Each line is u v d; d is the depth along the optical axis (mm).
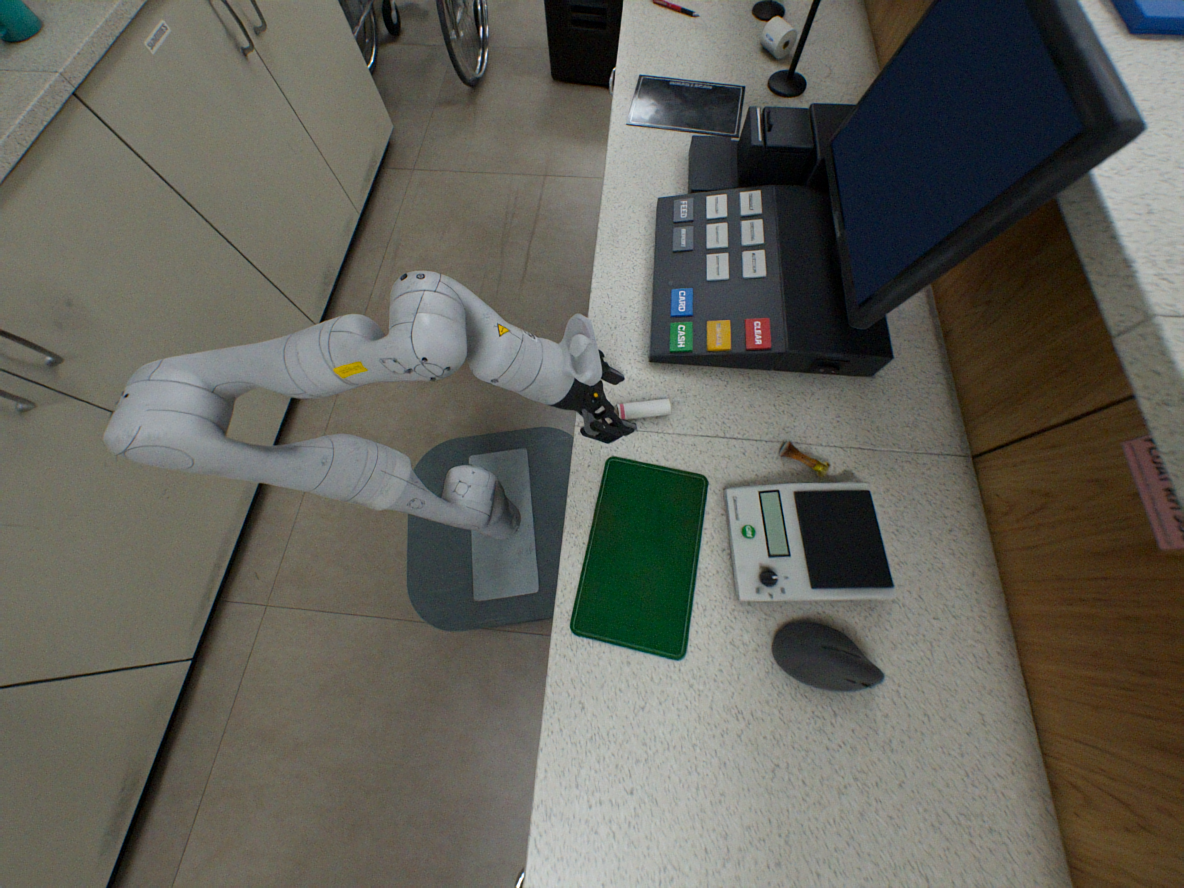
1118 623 458
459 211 1863
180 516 1113
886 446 669
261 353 433
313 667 1237
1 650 797
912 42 559
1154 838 415
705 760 529
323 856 1082
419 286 405
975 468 654
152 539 1048
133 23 927
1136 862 428
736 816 509
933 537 618
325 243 1566
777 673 561
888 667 561
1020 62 417
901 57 574
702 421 691
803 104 960
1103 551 477
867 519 581
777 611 588
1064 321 539
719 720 544
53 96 798
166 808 1125
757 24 1072
